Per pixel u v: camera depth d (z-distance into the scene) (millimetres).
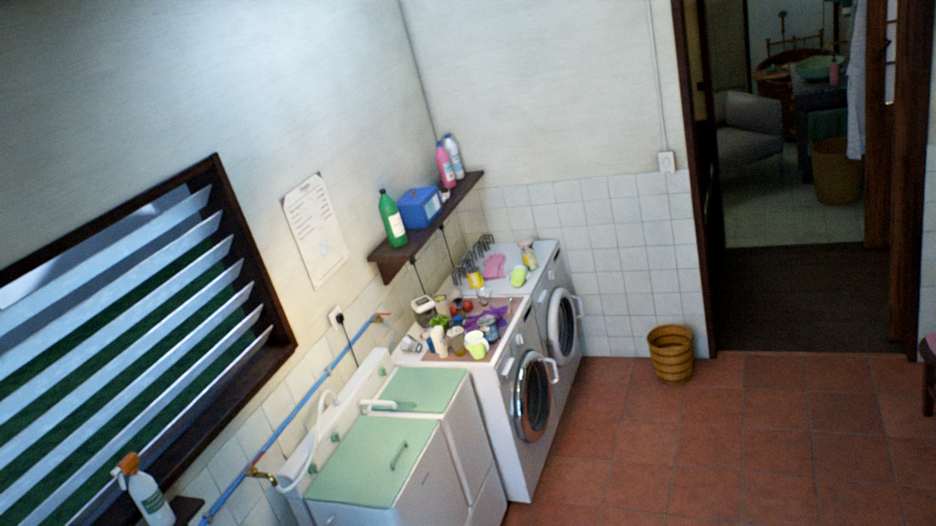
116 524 1963
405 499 2439
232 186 2440
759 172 6112
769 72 6631
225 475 2341
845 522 2849
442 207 3488
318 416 2595
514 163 3833
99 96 1980
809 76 5409
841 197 5171
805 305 4219
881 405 3362
